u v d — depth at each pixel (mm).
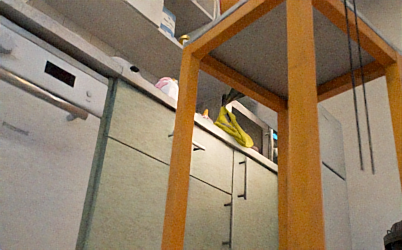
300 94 697
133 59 2066
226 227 1433
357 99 3206
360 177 2959
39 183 938
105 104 1153
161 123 1289
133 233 1104
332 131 2426
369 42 969
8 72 880
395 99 998
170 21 1962
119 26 1841
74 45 1072
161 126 1286
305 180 629
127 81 1211
